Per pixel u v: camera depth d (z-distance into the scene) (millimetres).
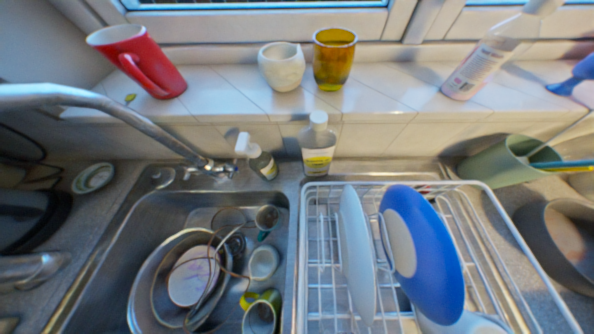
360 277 151
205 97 290
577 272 257
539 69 329
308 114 268
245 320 326
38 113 276
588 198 370
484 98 281
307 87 303
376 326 265
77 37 292
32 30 245
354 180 402
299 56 245
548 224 341
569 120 303
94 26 290
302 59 251
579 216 333
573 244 321
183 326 305
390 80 313
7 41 225
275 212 517
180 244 418
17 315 273
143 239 387
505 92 289
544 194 378
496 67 221
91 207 372
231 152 412
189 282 408
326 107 272
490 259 307
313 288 291
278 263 411
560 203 332
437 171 411
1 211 264
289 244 325
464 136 351
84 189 383
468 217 348
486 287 272
